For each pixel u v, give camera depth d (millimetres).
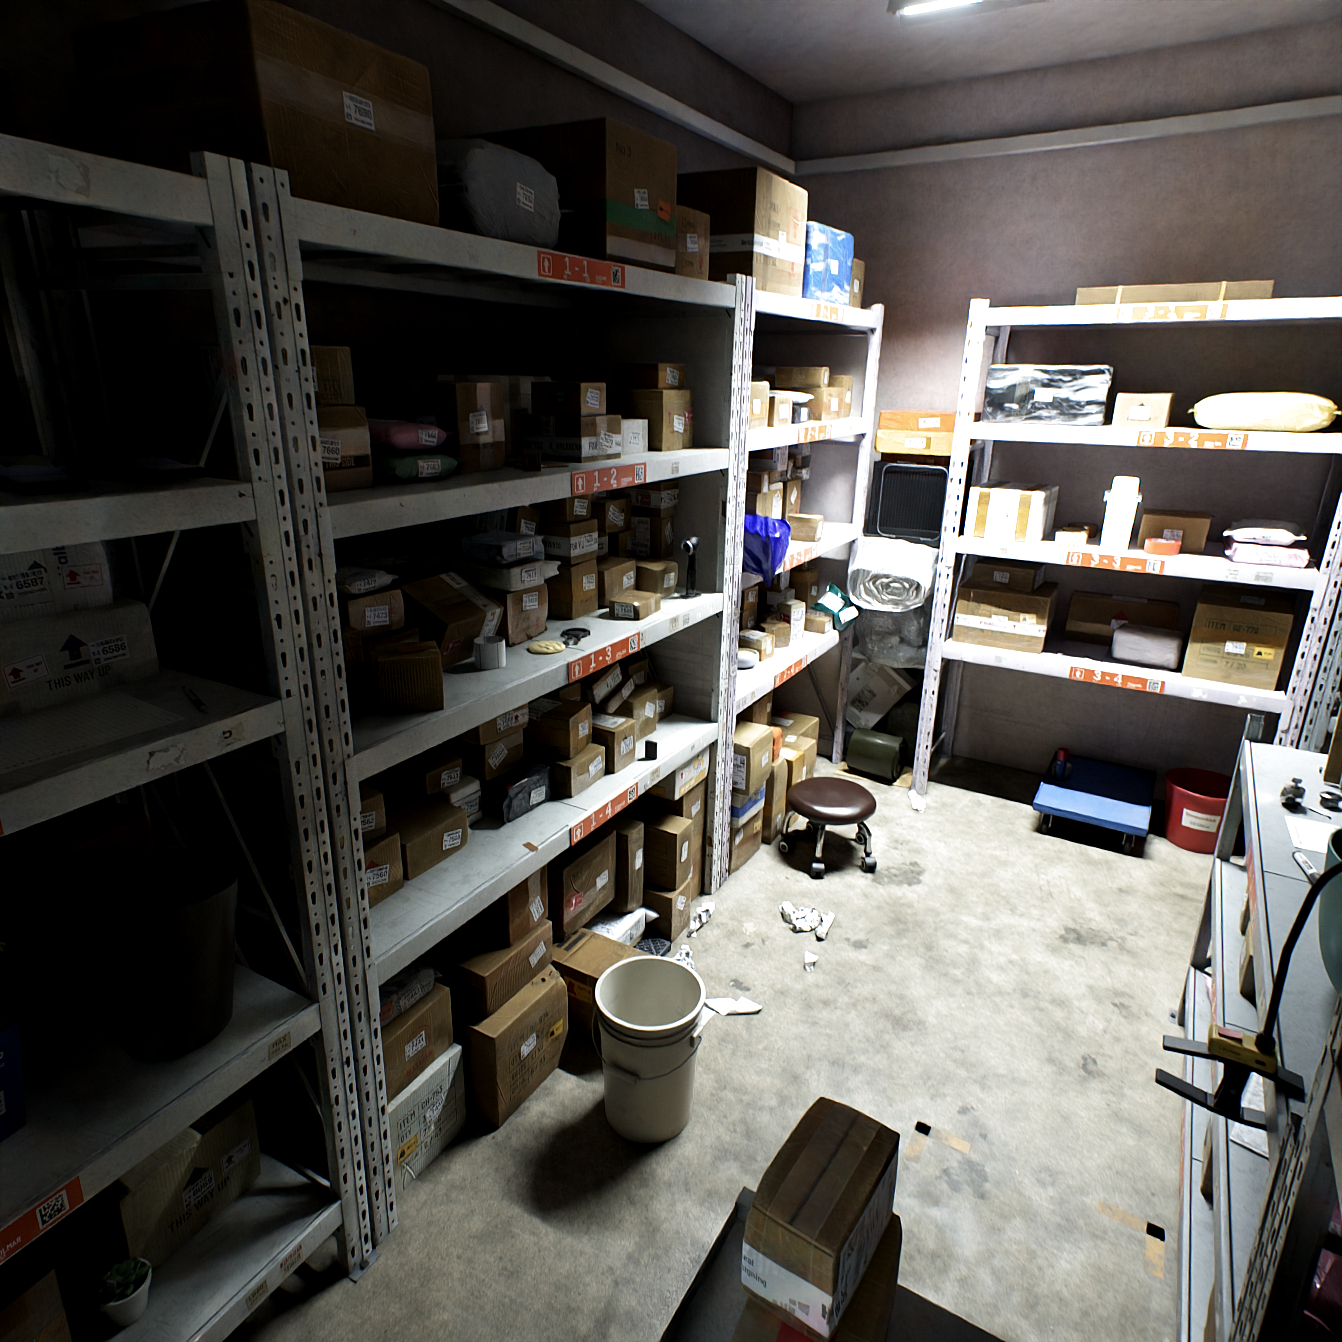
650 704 2840
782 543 2915
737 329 2595
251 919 2237
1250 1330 1109
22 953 1790
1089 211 3545
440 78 2290
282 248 1326
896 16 2792
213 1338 1589
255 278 1296
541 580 2293
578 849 2601
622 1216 1996
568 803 2409
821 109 3937
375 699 1881
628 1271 1879
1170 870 3429
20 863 1632
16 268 1563
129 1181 1615
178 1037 1510
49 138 1593
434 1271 1875
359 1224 1864
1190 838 3548
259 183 1279
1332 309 2852
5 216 1538
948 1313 907
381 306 2247
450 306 2444
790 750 3662
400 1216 1991
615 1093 2160
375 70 1485
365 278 2133
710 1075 2386
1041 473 3876
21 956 1789
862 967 2827
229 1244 1716
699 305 2677
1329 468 3387
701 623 2975
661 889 2905
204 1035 1541
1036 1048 2513
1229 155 3295
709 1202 2032
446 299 2427
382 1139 1874
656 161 2190
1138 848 3581
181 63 1383
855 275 3524
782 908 3089
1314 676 3132
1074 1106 2323
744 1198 998
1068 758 4076
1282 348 3362
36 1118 1407
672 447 2594
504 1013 2203
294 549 1428
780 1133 2214
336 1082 1727
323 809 1574
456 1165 2113
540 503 2451
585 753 2495
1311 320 3262
